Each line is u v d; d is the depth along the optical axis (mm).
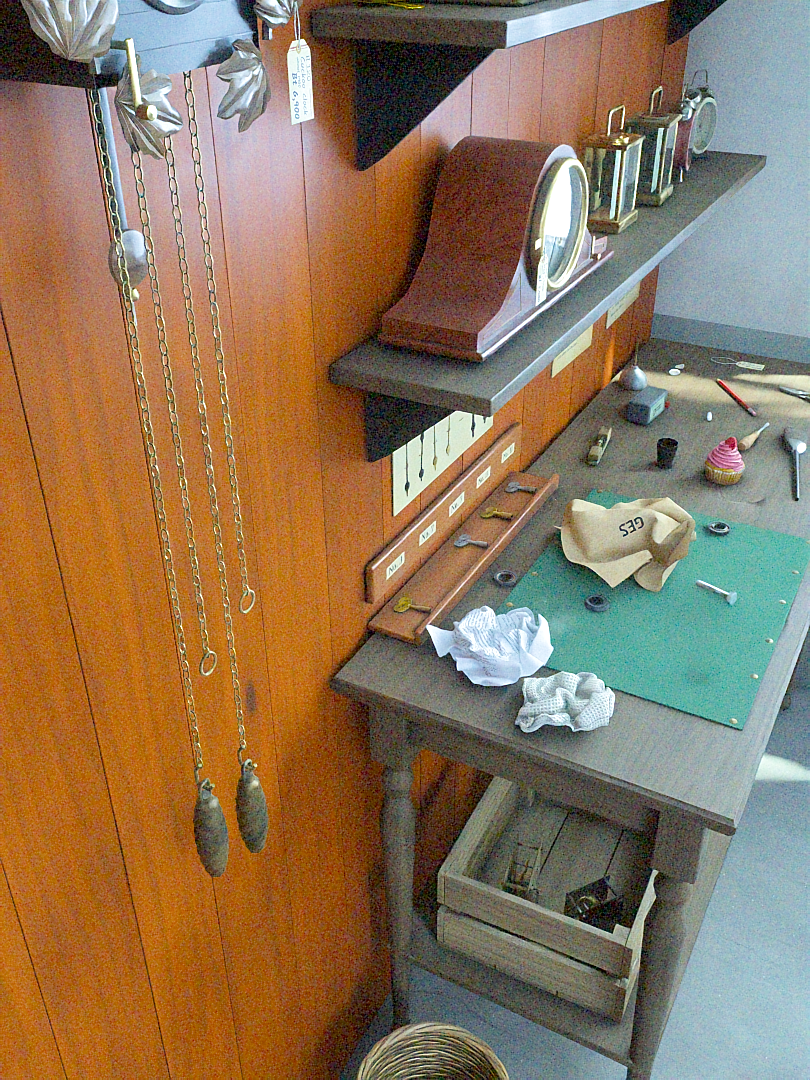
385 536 1405
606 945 1468
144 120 653
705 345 2338
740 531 1629
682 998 1903
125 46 620
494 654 1334
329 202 1083
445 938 1631
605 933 1468
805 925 2036
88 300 816
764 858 2174
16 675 851
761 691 1310
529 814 1864
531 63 1439
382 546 1405
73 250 790
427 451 1448
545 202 1176
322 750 1398
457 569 1526
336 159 1075
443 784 1883
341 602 1338
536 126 1508
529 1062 1802
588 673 1297
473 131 1333
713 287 2268
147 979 1150
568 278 1344
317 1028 1635
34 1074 1011
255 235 985
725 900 2085
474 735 1257
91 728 953
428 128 1229
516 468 1804
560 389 1910
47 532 841
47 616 865
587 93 1655
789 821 2259
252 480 1084
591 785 1210
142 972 1137
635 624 1425
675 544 1513
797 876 2135
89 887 1012
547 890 1723
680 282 2297
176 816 1117
